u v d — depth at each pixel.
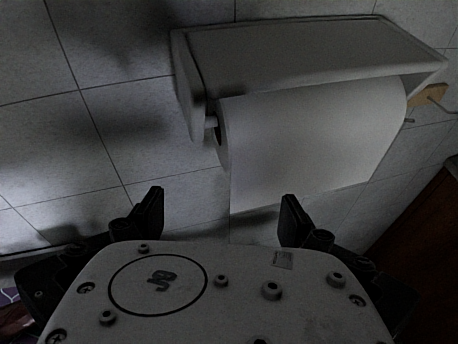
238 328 0.064
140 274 0.083
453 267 0.801
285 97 0.277
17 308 0.448
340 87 0.290
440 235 0.841
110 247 0.098
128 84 0.334
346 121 0.293
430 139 0.648
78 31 0.271
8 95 0.296
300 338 0.063
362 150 0.337
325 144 0.306
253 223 0.717
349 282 0.087
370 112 0.297
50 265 0.104
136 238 0.116
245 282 0.082
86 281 0.079
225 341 0.060
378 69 0.248
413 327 1.013
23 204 0.435
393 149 0.631
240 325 0.065
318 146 0.306
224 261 0.092
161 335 0.061
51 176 0.408
